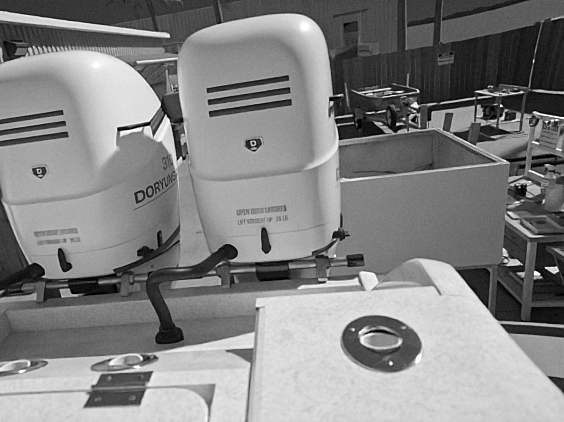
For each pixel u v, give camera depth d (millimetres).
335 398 488
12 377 627
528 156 4583
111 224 1533
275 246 1461
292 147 1345
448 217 2882
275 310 668
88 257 1558
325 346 573
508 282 3951
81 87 1418
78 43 8181
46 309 1644
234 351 688
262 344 597
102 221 1515
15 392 584
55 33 7411
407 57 13659
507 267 4098
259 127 1340
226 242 1494
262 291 1511
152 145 1776
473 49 13384
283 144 1344
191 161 1503
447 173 2779
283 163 1360
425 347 543
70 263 1577
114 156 1513
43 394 571
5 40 6042
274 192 1385
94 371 620
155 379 564
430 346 544
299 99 1312
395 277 927
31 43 6634
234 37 1327
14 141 1453
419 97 14040
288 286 1514
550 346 1071
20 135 1448
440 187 2817
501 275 4070
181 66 1403
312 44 1319
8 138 1458
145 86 1800
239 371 553
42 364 699
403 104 9720
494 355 516
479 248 2934
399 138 3975
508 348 530
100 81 1464
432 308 615
